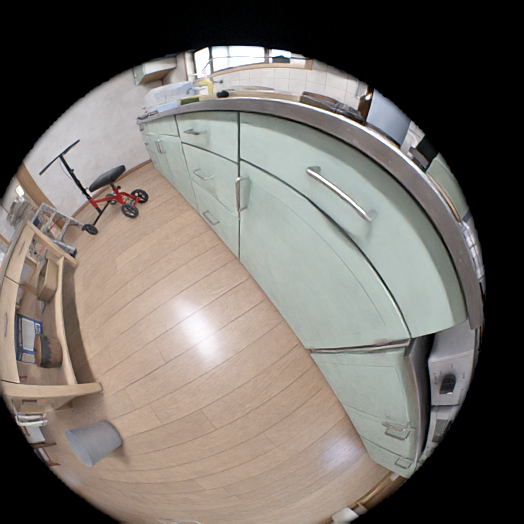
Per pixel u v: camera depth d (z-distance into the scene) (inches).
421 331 4.75
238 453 22.81
